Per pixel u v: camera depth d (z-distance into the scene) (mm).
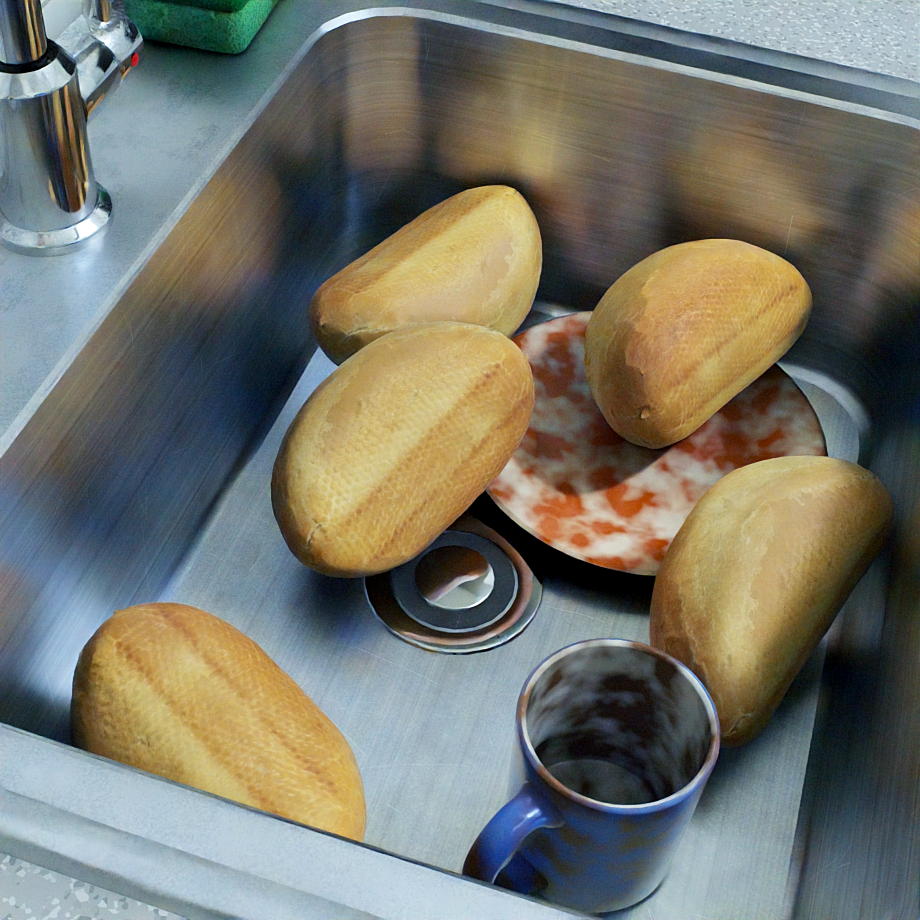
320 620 671
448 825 601
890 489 677
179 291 622
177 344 632
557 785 510
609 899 564
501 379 665
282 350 764
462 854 592
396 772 618
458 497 669
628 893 563
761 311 721
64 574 574
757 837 605
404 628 669
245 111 660
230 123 652
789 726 645
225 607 673
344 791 531
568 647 552
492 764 623
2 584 527
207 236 638
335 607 677
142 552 644
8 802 409
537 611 682
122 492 611
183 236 614
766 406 769
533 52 728
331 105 749
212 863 401
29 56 527
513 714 641
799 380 805
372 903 395
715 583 588
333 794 527
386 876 401
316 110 734
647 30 729
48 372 533
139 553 641
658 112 729
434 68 753
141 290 586
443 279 722
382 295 708
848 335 781
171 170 625
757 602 586
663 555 691
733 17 751
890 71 723
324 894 396
